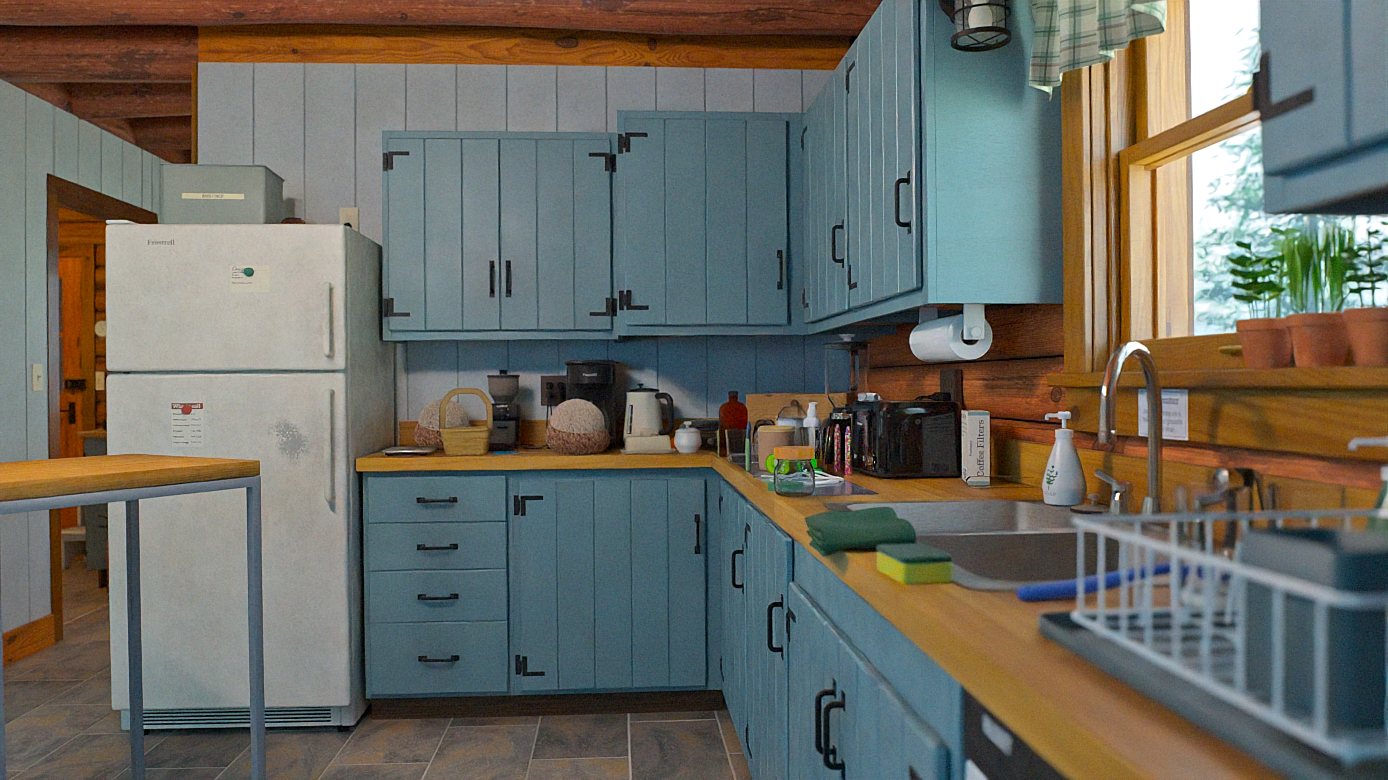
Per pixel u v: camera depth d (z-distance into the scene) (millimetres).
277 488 3036
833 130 2763
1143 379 1643
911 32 2026
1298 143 868
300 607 3042
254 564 2148
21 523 3998
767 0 3367
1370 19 779
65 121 4338
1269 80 905
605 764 2870
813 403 2688
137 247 3002
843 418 2822
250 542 2150
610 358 3837
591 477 3236
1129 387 1753
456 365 3794
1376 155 802
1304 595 585
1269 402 1365
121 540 3002
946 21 1999
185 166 3209
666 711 3327
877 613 1336
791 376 3889
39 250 4141
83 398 6285
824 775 1590
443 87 3786
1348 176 835
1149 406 1502
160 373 3067
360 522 3221
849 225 2583
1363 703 554
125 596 3003
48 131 4205
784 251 3260
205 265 3017
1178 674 755
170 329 3010
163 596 3012
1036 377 2194
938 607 1006
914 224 2026
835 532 1342
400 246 3452
